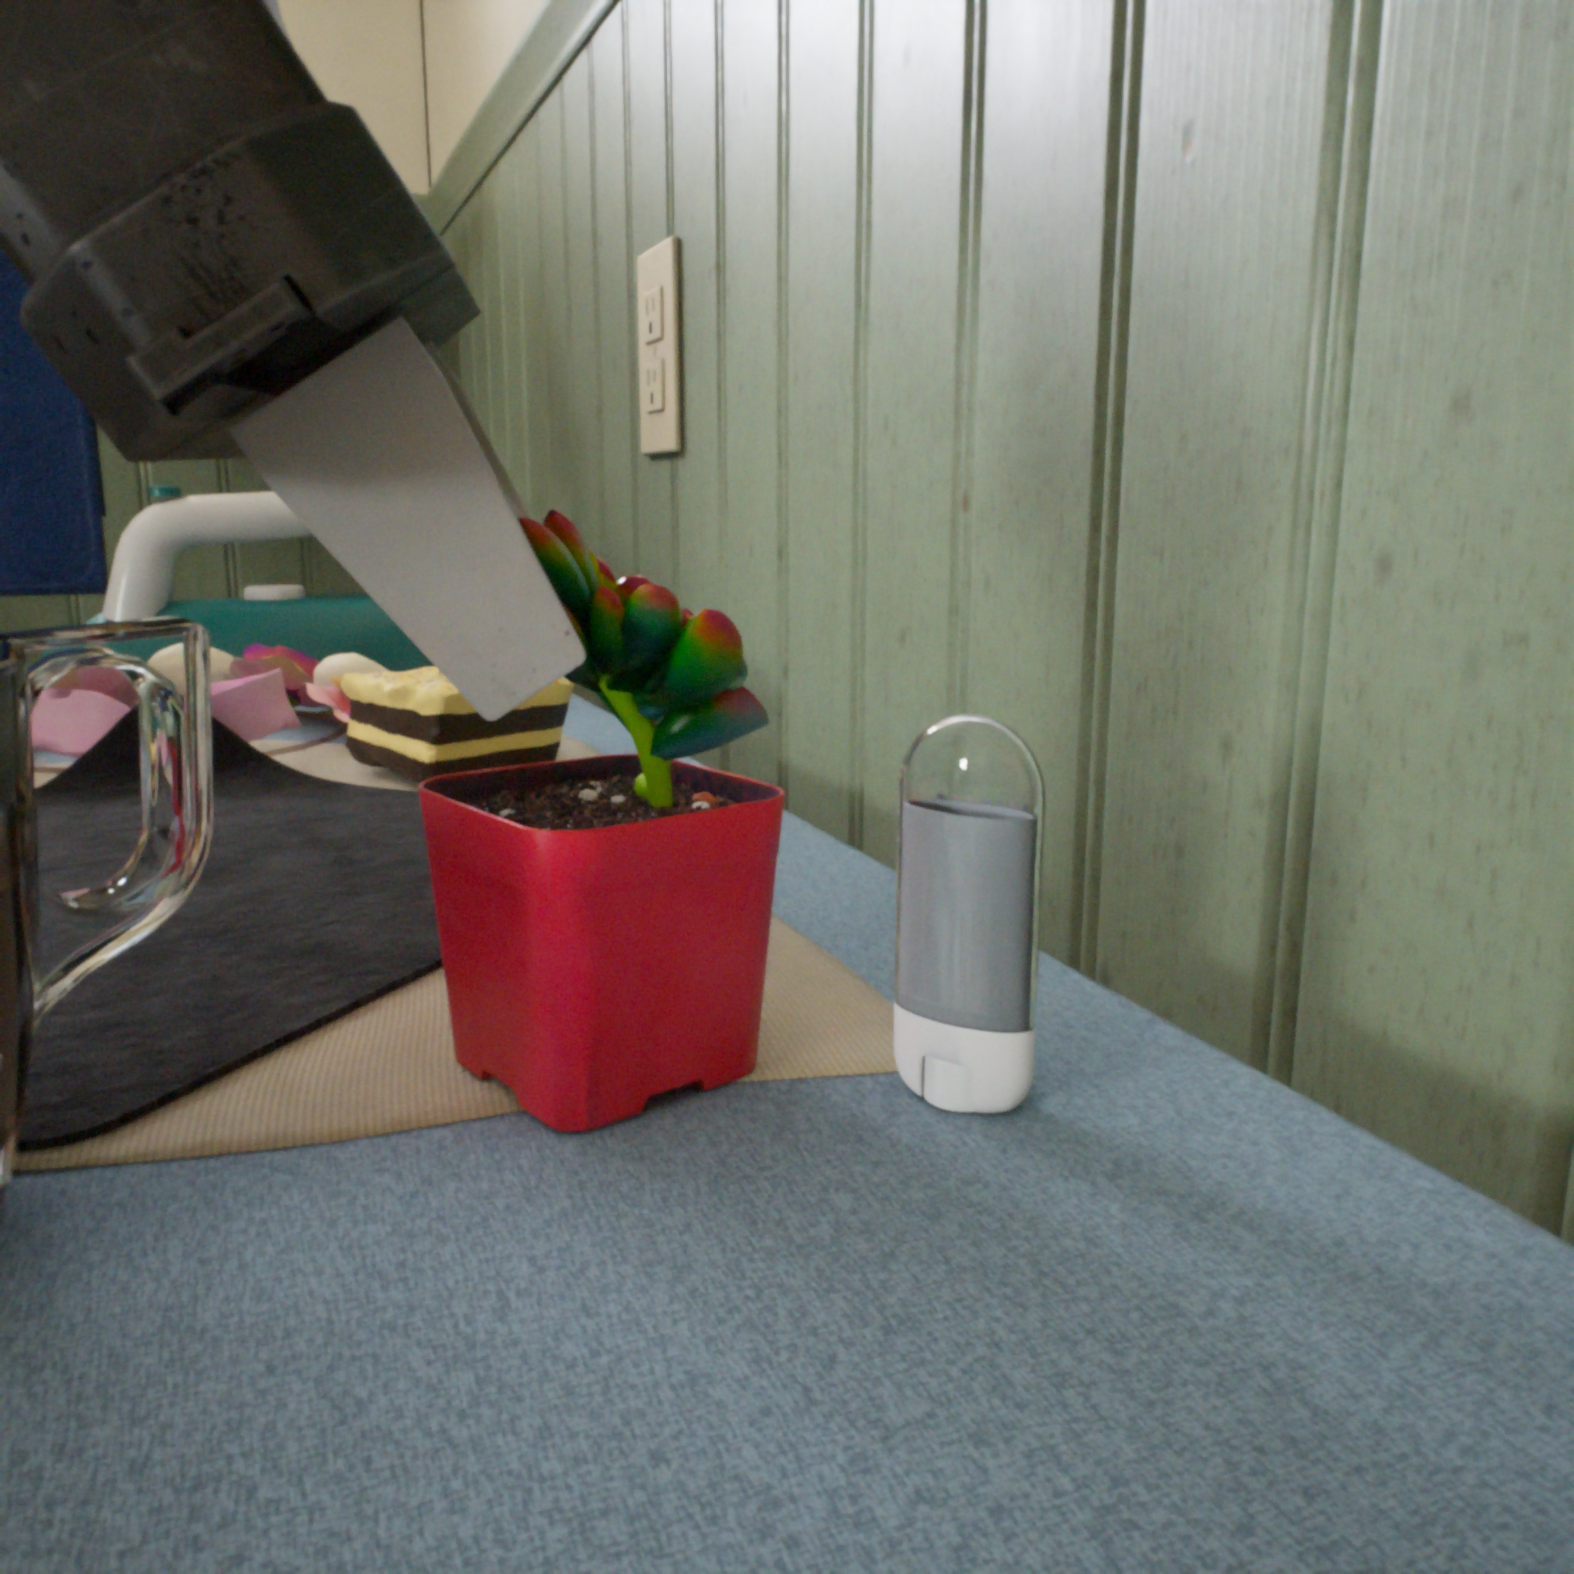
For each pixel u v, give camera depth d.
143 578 0.801
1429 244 0.274
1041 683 0.421
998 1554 0.142
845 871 0.409
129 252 0.165
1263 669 0.328
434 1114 0.244
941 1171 0.224
